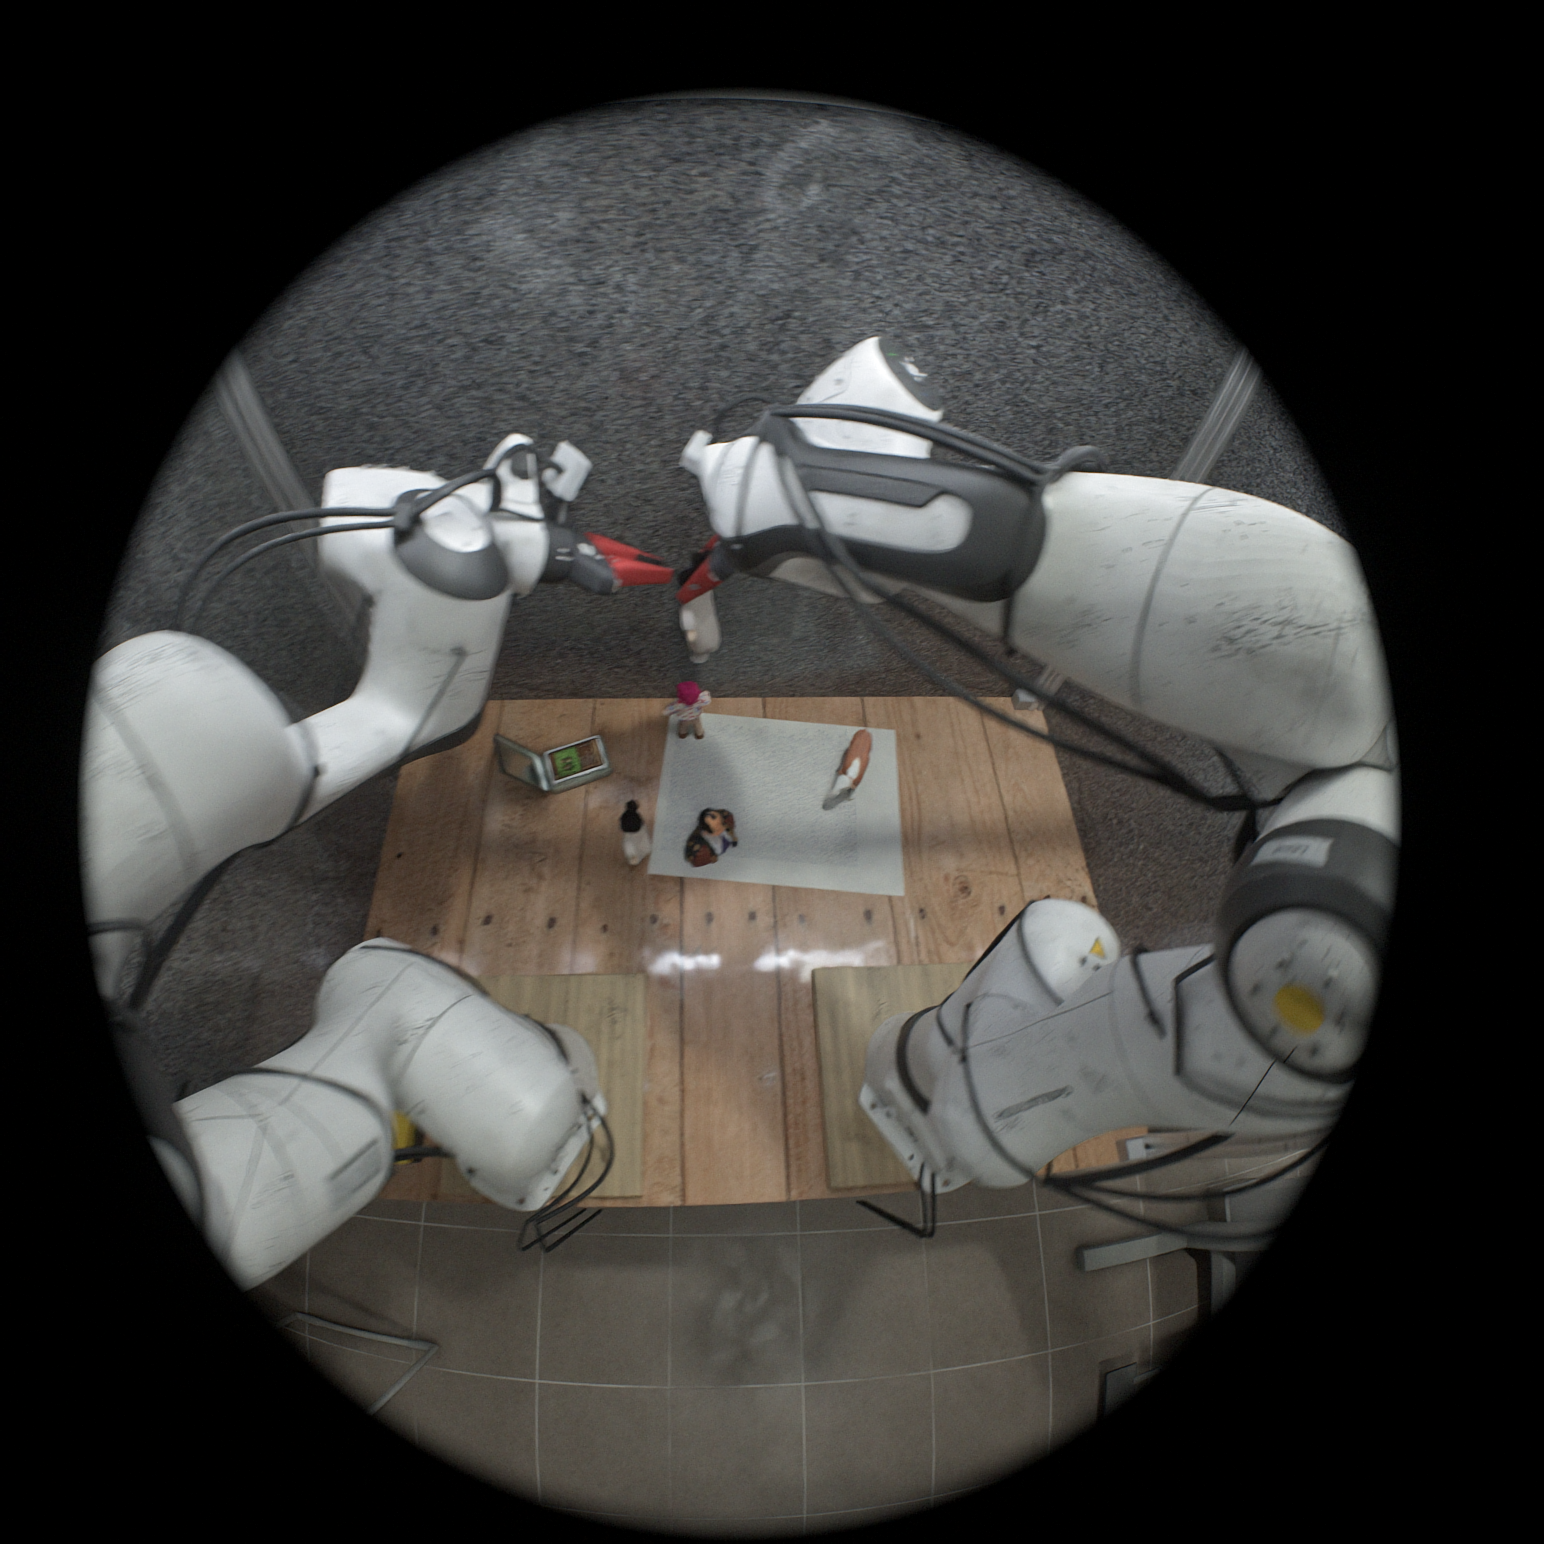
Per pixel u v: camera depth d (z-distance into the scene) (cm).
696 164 42.5
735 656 98.0
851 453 32.4
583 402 61.1
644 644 94.7
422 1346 120.8
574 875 92.0
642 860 93.4
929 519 29.1
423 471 66.4
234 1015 58.1
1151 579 23.9
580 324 54.0
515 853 93.1
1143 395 59.8
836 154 41.8
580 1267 132.9
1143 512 24.4
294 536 33.3
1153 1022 32.6
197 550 52.1
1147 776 27.8
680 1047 81.9
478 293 50.4
